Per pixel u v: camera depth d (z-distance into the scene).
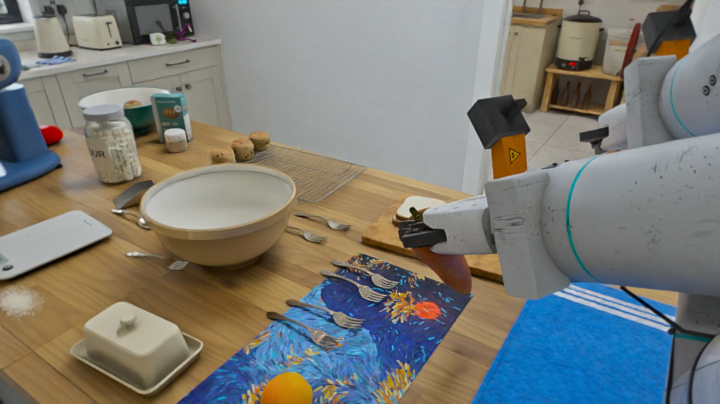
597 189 0.312
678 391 0.301
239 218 1.041
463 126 2.595
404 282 0.896
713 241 0.246
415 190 1.244
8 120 1.251
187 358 0.721
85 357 0.721
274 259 0.963
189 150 1.480
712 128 0.397
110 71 2.764
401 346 0.752
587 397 0.665
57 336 0.769
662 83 0.452
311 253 0.983
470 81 2.467
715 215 0.243
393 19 2.558
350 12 2.683
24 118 1.285
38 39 2.649
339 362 0.722
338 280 0.900
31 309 0.824
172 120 1.500
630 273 0.304
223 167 1.032
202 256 0.834
